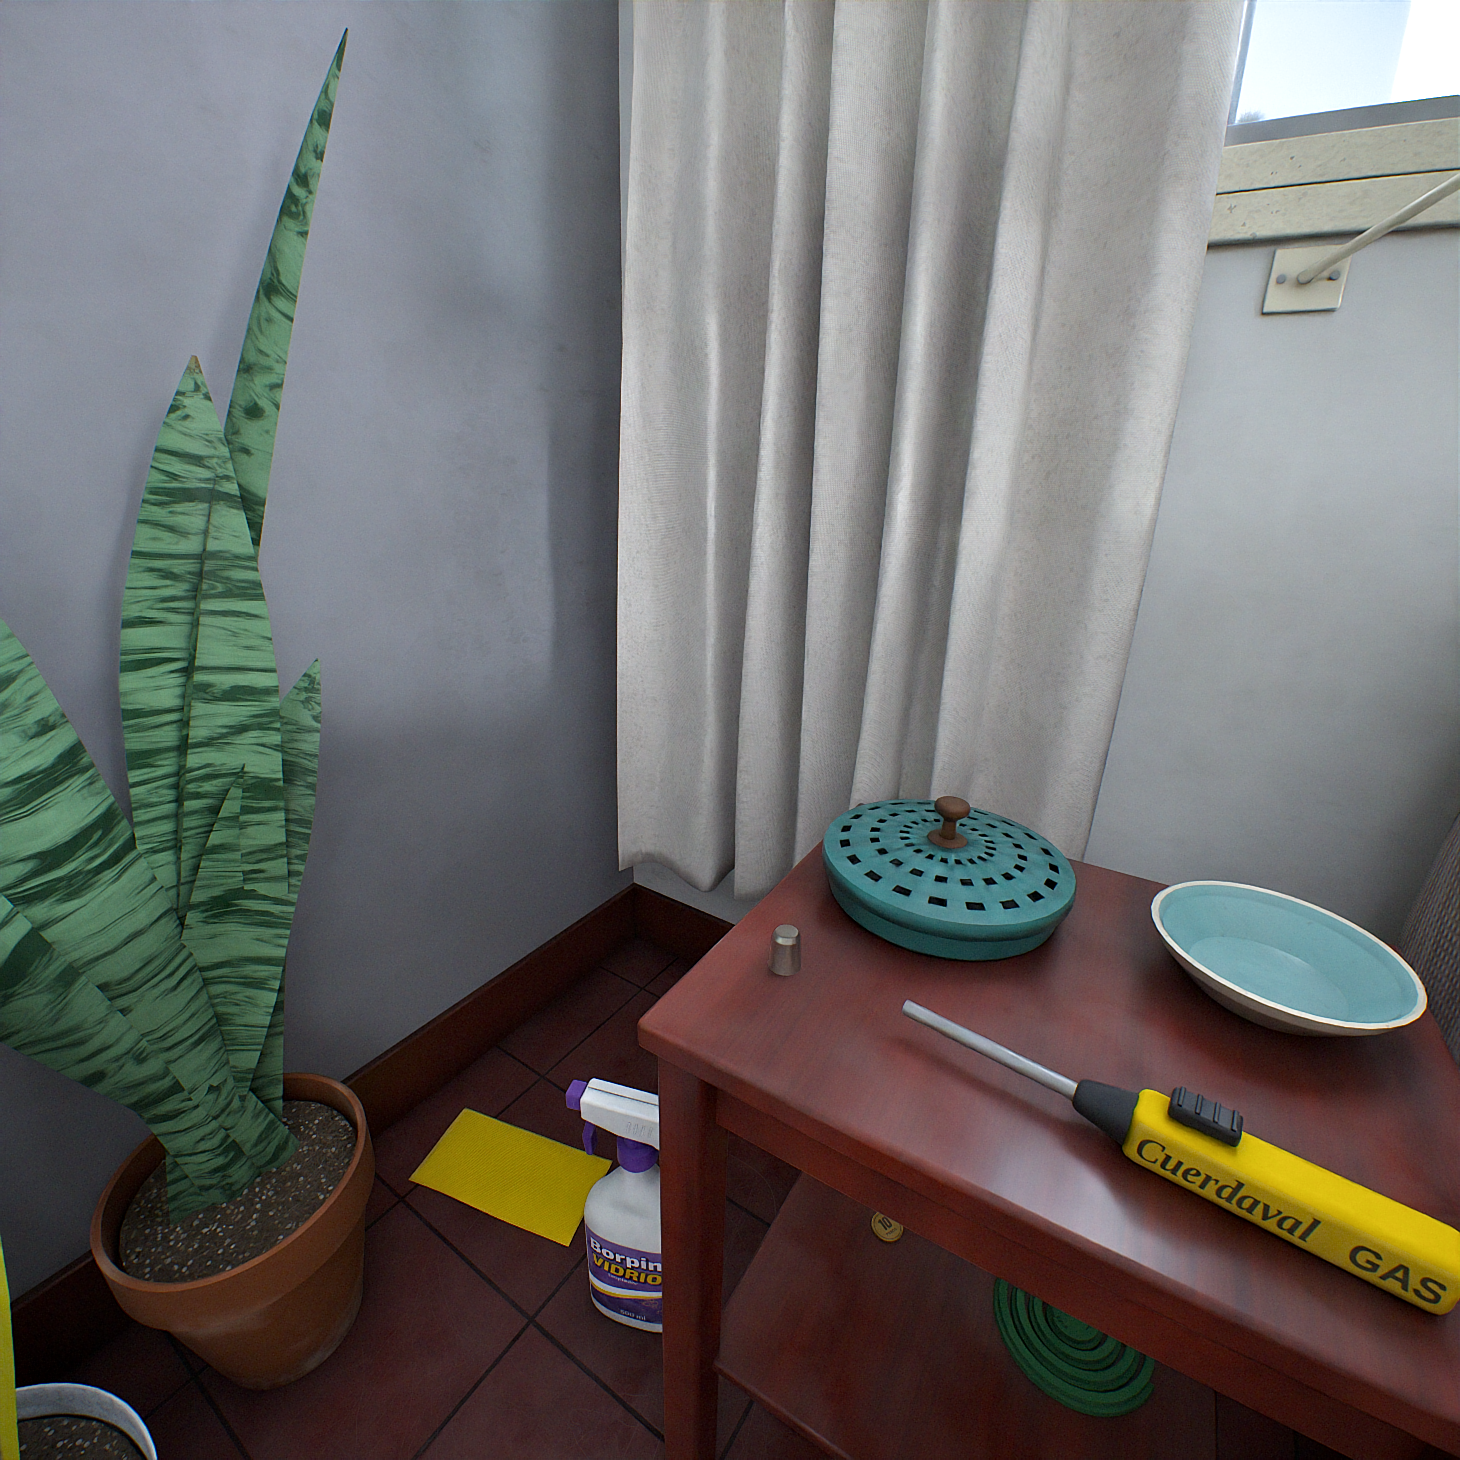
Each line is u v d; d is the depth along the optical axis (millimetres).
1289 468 532
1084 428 537
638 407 702
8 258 395
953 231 527
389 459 630
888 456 635
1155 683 628
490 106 631
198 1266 469
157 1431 505
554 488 803
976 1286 485
